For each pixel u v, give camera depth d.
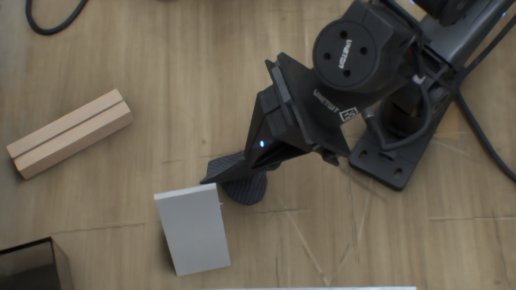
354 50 0.668
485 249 0.947
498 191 0.976
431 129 0.990
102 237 0.964
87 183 0.994
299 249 0.952
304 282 0.936
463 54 0.873
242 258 0.949
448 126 1.013
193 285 0.938
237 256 0.950
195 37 1.076
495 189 0.977
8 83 1.054
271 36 1.074
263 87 1.043
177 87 1.046
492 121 1.014
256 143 0.811
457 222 0.961
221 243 0.905
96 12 1.096
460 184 0.981
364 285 0.933
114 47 1.073
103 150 1.011
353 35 0.668
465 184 0.981
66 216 0.977
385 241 0.954
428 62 0.882
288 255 0.949
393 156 0.975
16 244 0.964
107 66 1.061
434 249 0.948
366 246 0.952
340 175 0.989
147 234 0.964
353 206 0.972
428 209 0.969
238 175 0.886
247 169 0.864
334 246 0.953
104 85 1.049
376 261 0.944
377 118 1.006
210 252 0.915
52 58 1.068
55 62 1.065
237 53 1.064
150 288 0.937
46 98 1.044
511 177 0.977
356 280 0.935
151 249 0.957
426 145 0.990
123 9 1.097
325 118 0.765
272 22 1.083
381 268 0.940
